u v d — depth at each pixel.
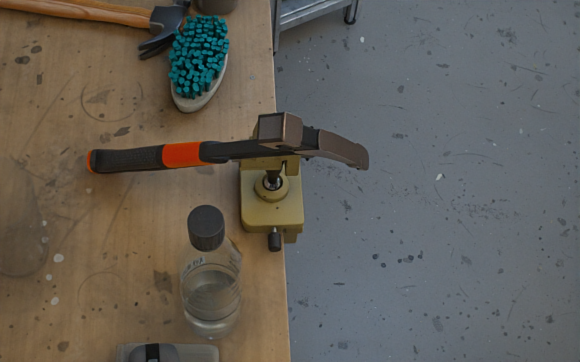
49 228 0.905
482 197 2.196
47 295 0.863
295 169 0.856
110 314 0.858
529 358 1.963
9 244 0.891
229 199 0.943
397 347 1.954
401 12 2.530
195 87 0.964
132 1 1.092
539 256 2.114
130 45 1.051
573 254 2.125
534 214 2.181
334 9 2.366
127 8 1.053
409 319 1.995
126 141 0.974
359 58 2.418
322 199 2.154
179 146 0.846
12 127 0.972
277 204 0.917
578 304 2.049
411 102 2.346
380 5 2.539
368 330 1.972
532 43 2.508
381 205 2.159
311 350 1.934
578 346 1.988
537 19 2.565
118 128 0.982
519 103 2.377
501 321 2.009
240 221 0.929
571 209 2.198
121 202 0.930
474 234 2.134
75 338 0.841
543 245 2.132
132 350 0.790
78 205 0.923
